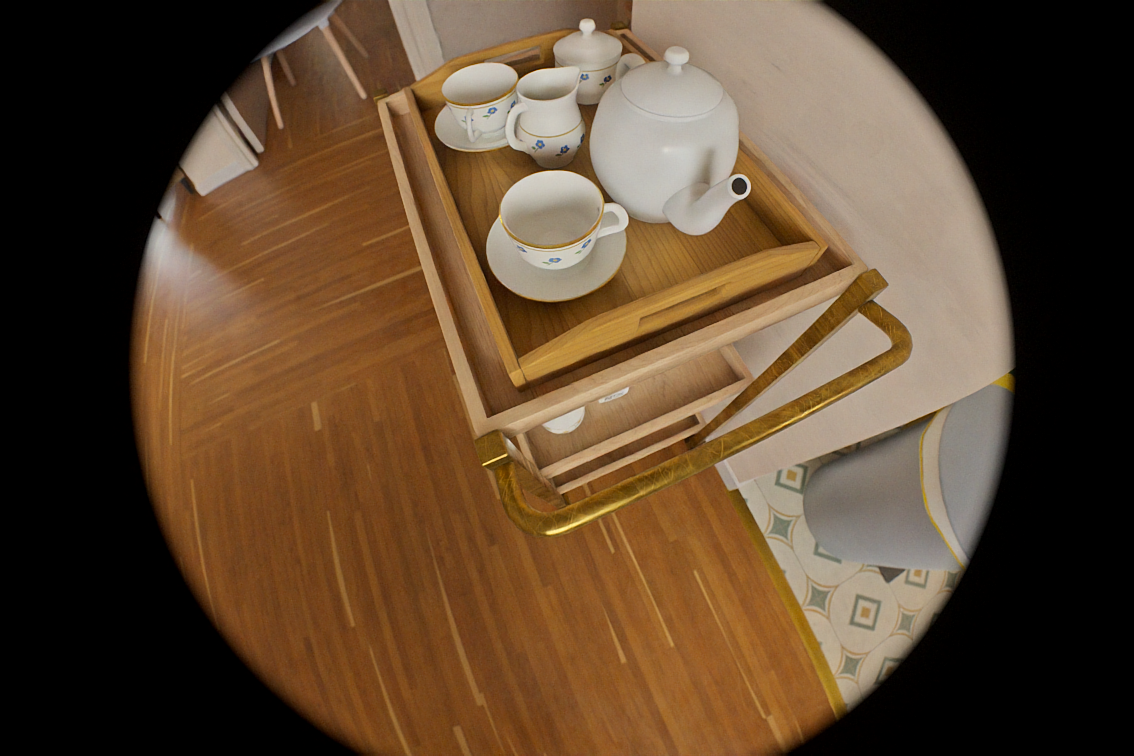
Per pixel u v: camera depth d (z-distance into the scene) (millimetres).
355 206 1487
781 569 909
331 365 1204
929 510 519
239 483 1062
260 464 1084
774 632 853
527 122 380
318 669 857
